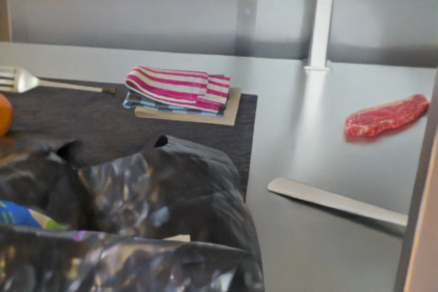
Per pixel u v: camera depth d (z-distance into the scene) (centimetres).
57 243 54.9
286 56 105.0
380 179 73.5
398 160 77.1
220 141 78.1
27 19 104.4
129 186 64.4
